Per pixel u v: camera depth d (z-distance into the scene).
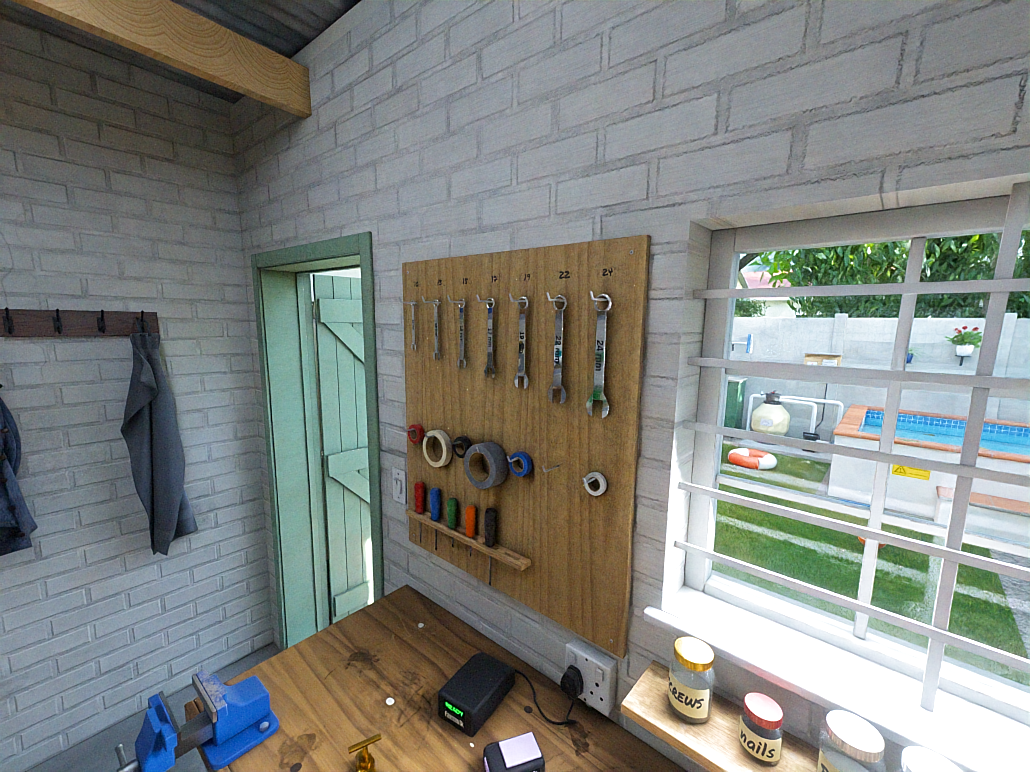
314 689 1.119
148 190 1.904
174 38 1.320
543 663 1.175
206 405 2.146
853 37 0.643
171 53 1.318
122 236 1.859
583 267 0.939
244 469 2.304
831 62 0.661
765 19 0.707
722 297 0.831
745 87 0.733
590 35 0.897
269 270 2.106
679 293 0.837
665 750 0.968
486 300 1.110
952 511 0.667
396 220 1.372
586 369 0.962
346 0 1.399
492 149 1.093
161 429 1.919
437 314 1.240
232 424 2.239
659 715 0.824
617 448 0.935
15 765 1.820
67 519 1.835
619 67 0.865
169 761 0.897
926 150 0.608
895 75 0.620
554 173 0.986
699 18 0.767
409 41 1.243
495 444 1.156
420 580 1.507
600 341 0.913
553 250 0.984
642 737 1.002
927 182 0.610
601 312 0.904
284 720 1.036
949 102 0.590
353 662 1.204
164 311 1.987
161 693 0.959
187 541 2.154
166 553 1.994
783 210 0.737
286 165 1.793
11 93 1.611
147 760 0.870
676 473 0.911
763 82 0.717
